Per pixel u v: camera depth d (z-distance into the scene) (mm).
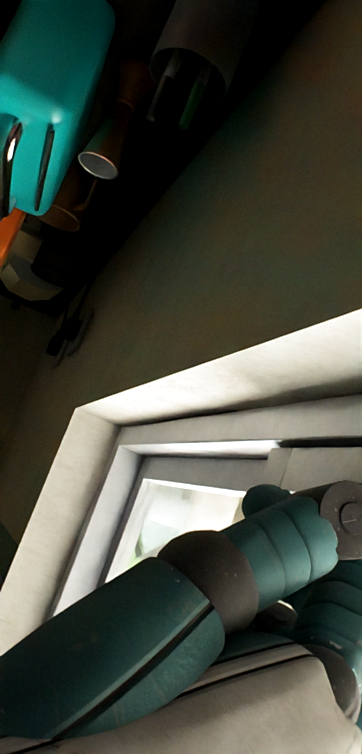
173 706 101
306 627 128
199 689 104
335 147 377
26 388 1939
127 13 631
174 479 729
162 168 882
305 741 104
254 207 482
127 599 110
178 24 527
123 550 820
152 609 108
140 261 899
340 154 365
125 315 823
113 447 892
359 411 368
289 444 446
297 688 108
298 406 439
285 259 376
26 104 569
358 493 138
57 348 1337
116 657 101
